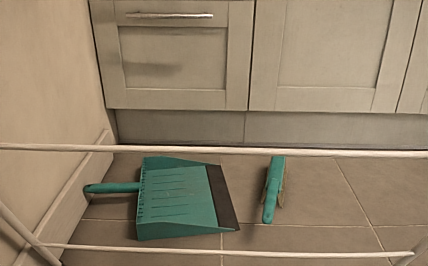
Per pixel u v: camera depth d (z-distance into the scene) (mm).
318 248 627
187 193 770
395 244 627
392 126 930
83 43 729
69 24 658
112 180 826
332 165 886
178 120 952
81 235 658
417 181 814
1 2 438
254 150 289
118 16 757
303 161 903
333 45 774
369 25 748
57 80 615
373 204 739
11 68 472
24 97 509
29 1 510
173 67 817
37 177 551
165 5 741
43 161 570
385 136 947
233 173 850
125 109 943
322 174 848
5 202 460
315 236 655
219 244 637
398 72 789
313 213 715
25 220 512
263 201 741
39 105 554
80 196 697
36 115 545
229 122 948
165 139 985
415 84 800
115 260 602
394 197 760
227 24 754
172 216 701
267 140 971
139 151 294
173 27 770
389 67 784
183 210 717
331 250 621
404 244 626
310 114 924
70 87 670
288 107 847
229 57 790
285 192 781
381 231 662
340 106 839
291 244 636
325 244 635
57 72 614
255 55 785
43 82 565
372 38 761
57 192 622
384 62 779
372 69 797
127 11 751
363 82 814
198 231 654
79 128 716
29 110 524
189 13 710
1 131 452
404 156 284
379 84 806
